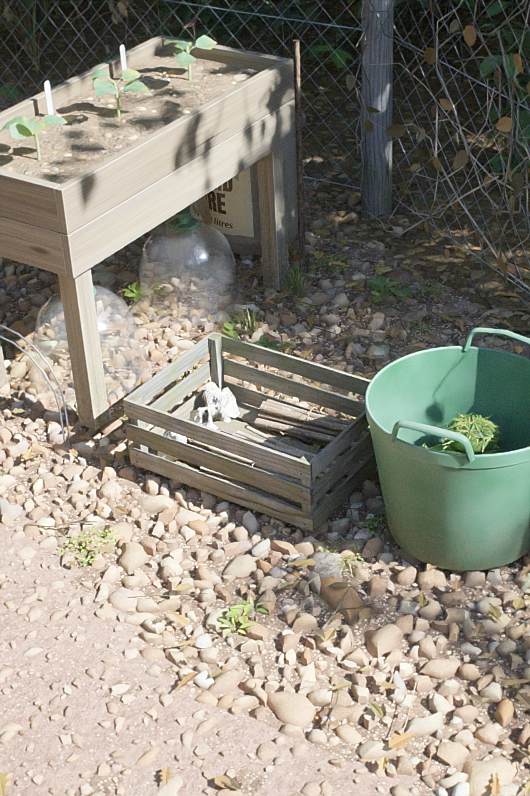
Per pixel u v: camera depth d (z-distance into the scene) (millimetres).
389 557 2704
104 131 3102
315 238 3900
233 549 2752
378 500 2849
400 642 2531
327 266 3747
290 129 3404
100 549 2781
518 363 2732
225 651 2531
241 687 2454
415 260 3723
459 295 3566
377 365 3319
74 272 2858
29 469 3035
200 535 2816
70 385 3314
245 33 4622
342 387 2965
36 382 3315
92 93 3290
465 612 2567
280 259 3574
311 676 2461
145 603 2621
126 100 3255
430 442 2846
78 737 2342
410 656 2494
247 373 3108
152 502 2890
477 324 3437
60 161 2962
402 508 2622
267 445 2922
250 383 3286
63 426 3160
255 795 2228
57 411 3222
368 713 2360
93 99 3263
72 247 2831
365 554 2732
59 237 2827
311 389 3020
